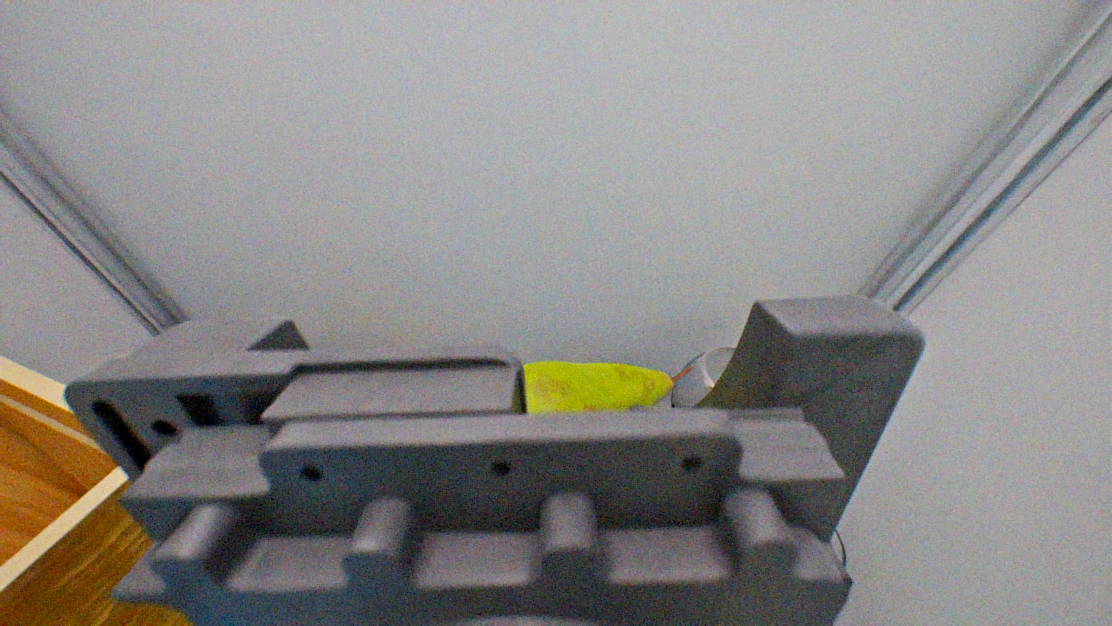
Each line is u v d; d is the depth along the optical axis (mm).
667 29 250
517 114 296
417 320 478
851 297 62
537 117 296
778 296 391
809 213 326
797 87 264
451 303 450
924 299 337
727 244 355
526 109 293
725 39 250
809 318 57
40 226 394
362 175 347
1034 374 253
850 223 328
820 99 267
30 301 393
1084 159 240
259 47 283
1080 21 226
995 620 259
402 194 356
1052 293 248
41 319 402
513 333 475
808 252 352
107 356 464
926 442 321
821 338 54
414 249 400
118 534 164
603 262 385
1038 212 261
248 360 52
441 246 393
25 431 248
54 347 415
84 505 152
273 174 356
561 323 453
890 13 232
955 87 254
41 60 307
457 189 346
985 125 267
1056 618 229
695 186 320
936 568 301
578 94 282
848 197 313
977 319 292
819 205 320
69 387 50
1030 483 248
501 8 251
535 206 350
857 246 342
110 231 429
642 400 172
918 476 324
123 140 348
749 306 404
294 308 488
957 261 308
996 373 275
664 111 283
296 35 275
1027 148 247
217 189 374
